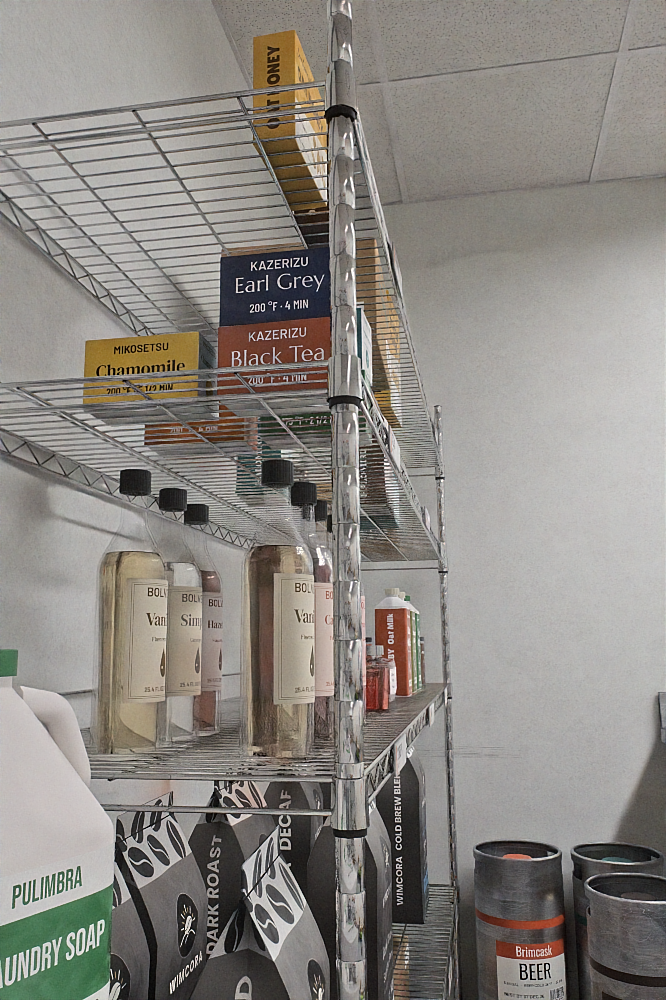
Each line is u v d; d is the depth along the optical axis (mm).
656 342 2572
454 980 2292
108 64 1345
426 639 2538
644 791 2357
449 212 2769
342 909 669
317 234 1115
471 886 2394
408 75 2181
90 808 547
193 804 1585
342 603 712
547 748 2422
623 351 2585
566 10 1964
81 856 522
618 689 2416
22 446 1027
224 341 893
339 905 672
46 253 1101
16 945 476
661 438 2519
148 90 1511
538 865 2133
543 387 2610
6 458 1006
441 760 2469
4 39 1042
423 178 2660
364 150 923
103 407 796
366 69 2155
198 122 831
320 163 952
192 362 904
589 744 2404
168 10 1634
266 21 1988
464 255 2733
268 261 901
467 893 2393
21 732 536
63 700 604
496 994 2109
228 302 901
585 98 2283
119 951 868
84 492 1200
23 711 549
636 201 2662
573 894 2200
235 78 2095
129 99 1424
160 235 1539
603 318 2614
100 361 924
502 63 2140
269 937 761
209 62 1885
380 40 2048
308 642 802
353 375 746
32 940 485
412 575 2580
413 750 2219
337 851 681
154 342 916
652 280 2608
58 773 542
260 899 797
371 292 1515
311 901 1277
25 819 501
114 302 1328
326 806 2082
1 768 509
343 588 714
